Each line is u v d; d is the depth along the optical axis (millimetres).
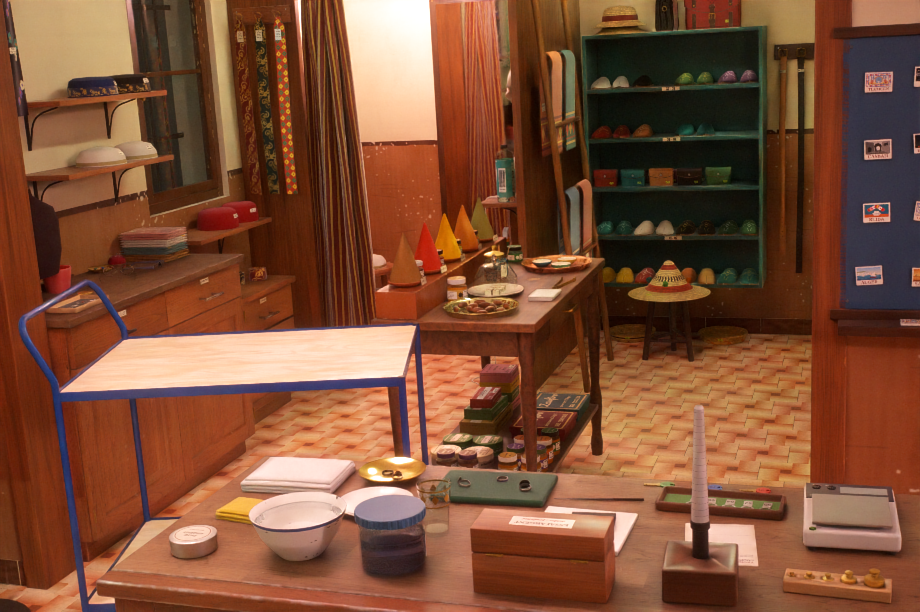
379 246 7171
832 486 1892
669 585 1611
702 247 6558
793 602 1601
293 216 5858
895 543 1714
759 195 6124
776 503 1924
